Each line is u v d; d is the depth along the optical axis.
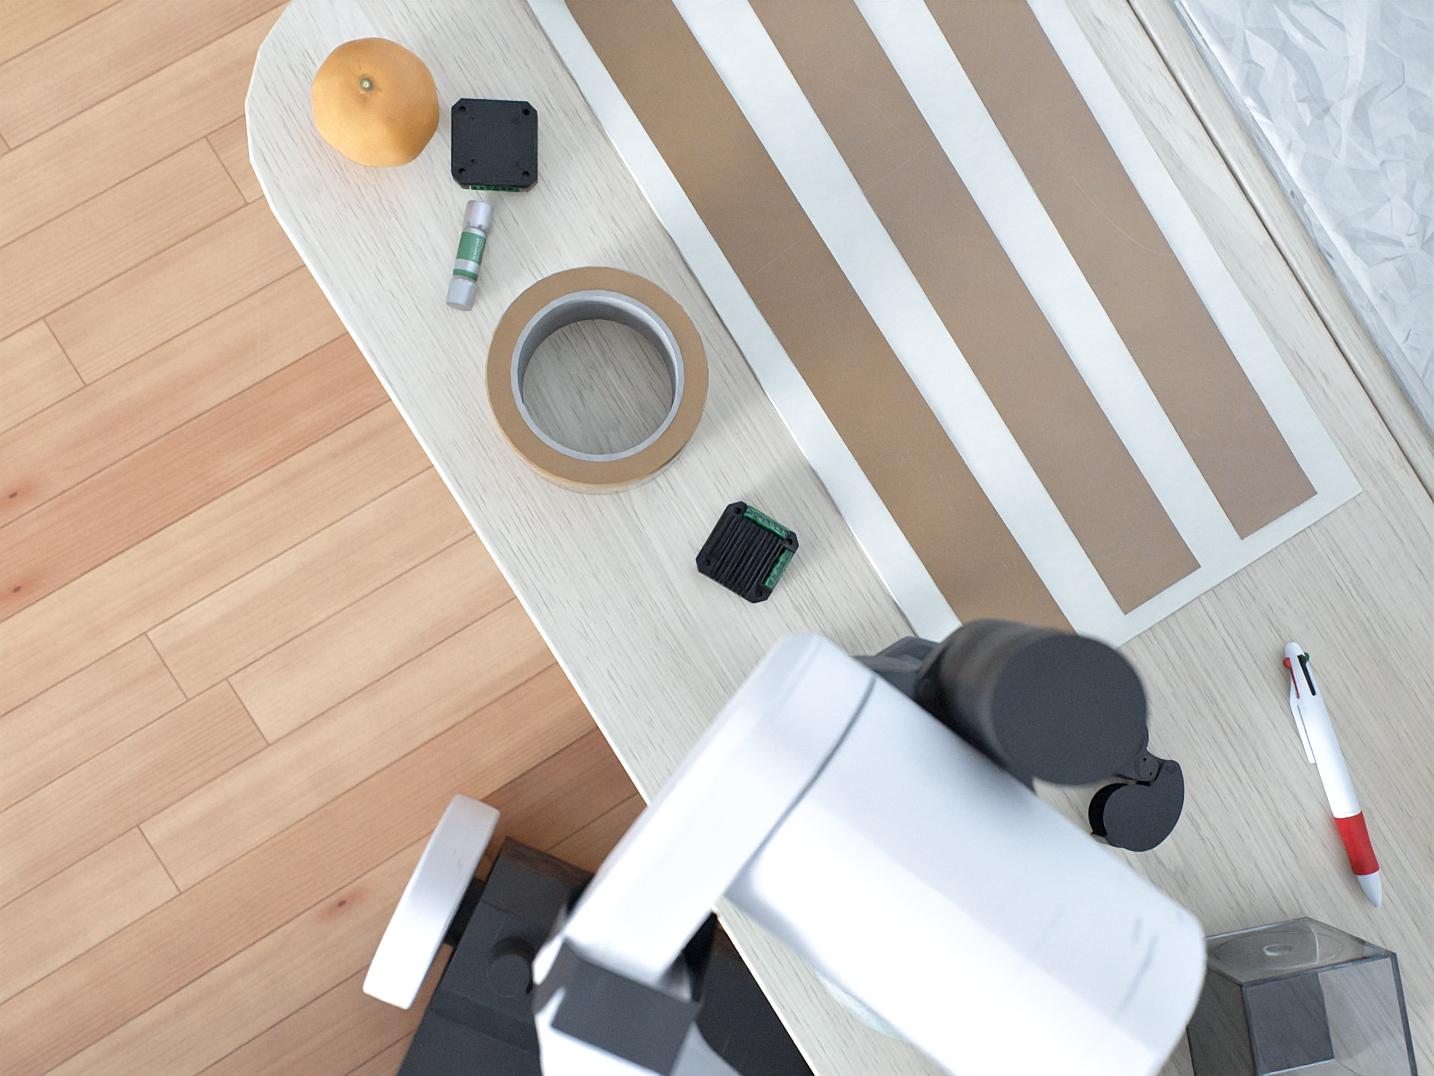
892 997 0.297
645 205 0.678
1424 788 0.705
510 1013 1.165
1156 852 0.690
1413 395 0.708
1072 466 0.691
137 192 1.371
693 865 0.291
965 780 0.301
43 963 1.327
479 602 1.387
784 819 0.291
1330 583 0.705
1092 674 0.288
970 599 0.682
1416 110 0.715
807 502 0.680
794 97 0.685
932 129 0.691
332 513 1.376
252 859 1.352
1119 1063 0.287
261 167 0.661
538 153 0.674
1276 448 0.701
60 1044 1.325
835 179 0.685
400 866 1.367
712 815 0.290
